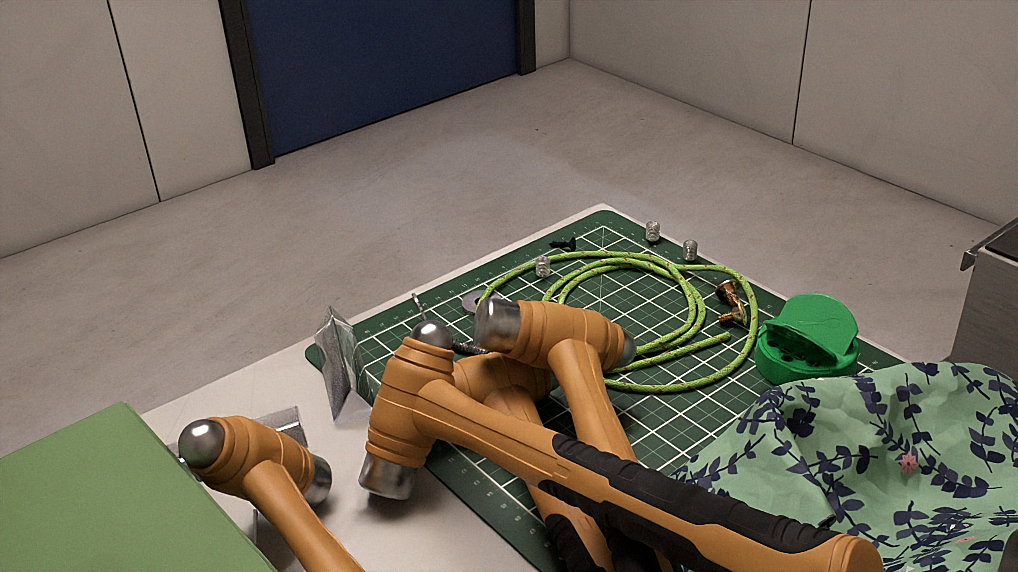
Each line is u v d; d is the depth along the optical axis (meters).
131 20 2.244
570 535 0.528
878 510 0.556
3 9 2.070
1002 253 0.830
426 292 0.773
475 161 2.589
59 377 1.913
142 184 2.422
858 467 0.562
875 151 2.404
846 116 2.431
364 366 0.700
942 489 0.566
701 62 2.728
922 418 0.581
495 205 2.395
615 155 2.585
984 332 0.867
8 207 2.243
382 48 2.712
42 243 2.327
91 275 2.208
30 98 2.176
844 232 2.232
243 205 2.444
